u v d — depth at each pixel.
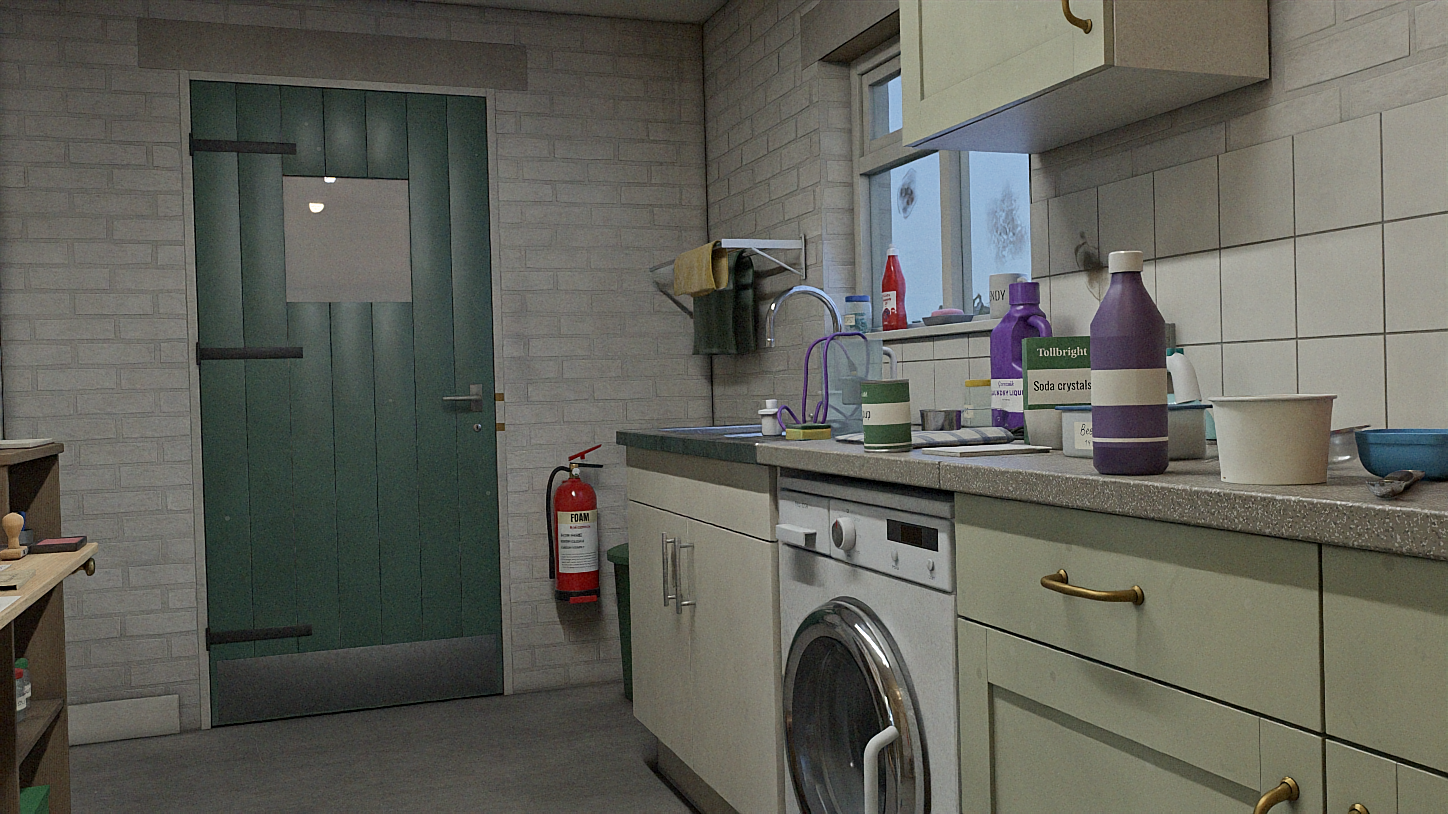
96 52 3.564
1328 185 1.708
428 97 3.899
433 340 3.907
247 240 3.711
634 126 4.141
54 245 3.528
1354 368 1.676
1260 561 1.081
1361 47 1.655
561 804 2.924
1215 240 1.919
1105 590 1.289
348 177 3.826
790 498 2.119
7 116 3.485
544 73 4.032
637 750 3.343
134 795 3.078
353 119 3.818
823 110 3.331
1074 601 1.341
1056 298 2.320
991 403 2.311
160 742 3.550
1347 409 1.689
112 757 3.413
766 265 3.728
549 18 4.038
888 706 1.712
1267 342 1.823
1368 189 1.645
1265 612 1.077
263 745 3.490
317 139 3.781
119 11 3.585
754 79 3.774
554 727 3.594
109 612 3.583
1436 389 1.557
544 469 4.038
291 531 3.759
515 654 4.004
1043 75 1.837
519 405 4.007
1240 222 1.868
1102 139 2.182
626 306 4.133
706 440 2.451
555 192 4.047
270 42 3.731
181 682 3.652
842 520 1.884
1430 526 0.894
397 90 3.864
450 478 3.928
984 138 2.194
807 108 3.405
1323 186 1.716
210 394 3.676
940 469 1.569
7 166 3.485
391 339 3.861
